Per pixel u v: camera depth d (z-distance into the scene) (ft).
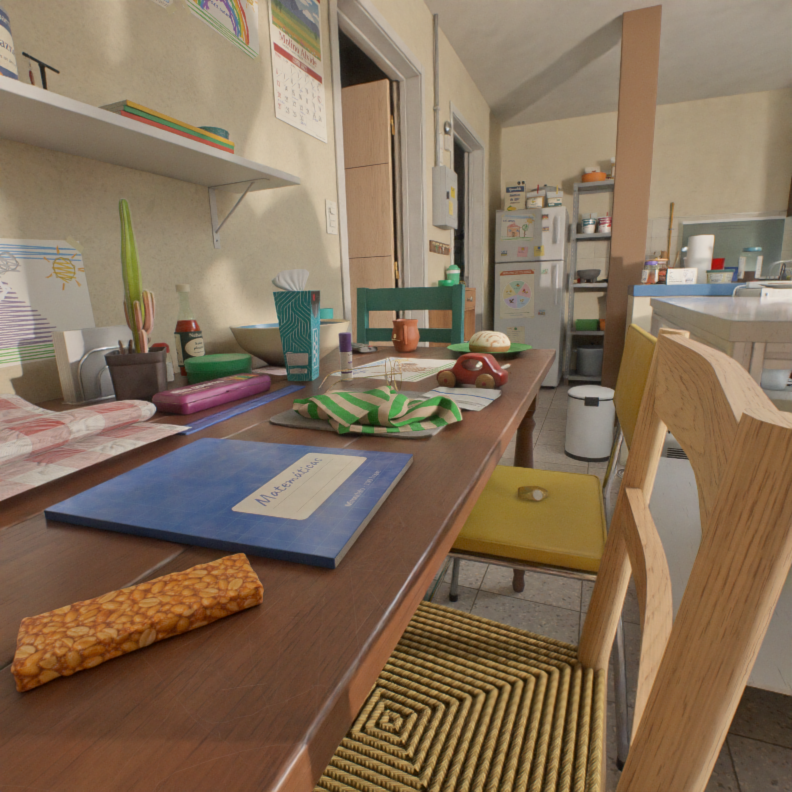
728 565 0.547
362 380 3.085
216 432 2.004
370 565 0.996
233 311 4.235
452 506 1.256
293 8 4.684
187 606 0.804
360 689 0.747
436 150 8.879
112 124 2.369
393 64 7.557
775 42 9.410
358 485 1.340
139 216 3.293
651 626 0.991
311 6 4.963
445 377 2.699
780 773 2.803
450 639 2.100
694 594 0.589
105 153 2.837
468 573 5.041
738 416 0.576
